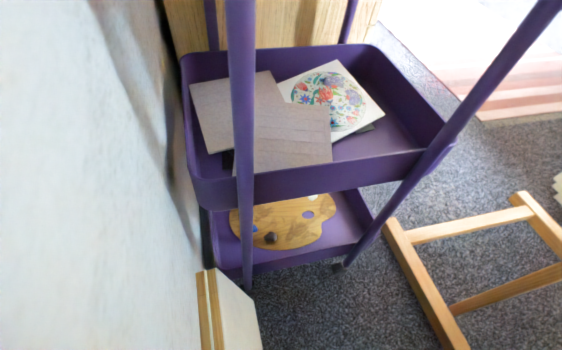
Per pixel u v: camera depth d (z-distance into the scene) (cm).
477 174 104.4
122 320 14.7
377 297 74.0
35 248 8.9
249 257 48.6
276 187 36.5
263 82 49.8
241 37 17.8
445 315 68.2
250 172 29.5
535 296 77.5
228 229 70.3
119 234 16.1
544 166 109.8
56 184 10.7
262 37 55.3
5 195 8.0
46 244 9.5
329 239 70.8
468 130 119.8
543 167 109.3
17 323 7.8
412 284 75.5
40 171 9.8
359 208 73.1
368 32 60.3
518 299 76.7
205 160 43.3
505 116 127.0
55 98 11.5
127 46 24.8
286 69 56.1
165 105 42.0
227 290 48.6
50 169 10.4
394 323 70.6
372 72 58.4
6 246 7.8
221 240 68.4
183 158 54.8
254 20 17.5
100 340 12.1
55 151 10.9
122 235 16.6
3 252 7.7
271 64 54.4
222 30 52.4
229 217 72.0
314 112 46.3
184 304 32.3
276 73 56.3
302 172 35.2
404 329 69.8
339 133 47.4
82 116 13.8
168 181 34.5
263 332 67.0
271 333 67.2
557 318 74.4
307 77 51.8
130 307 16.0
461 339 65.2
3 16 9.2
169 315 24.6
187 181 55.5
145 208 22.4
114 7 22.6
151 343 18.7
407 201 94.2
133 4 30.2
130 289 16.5
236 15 16.7
